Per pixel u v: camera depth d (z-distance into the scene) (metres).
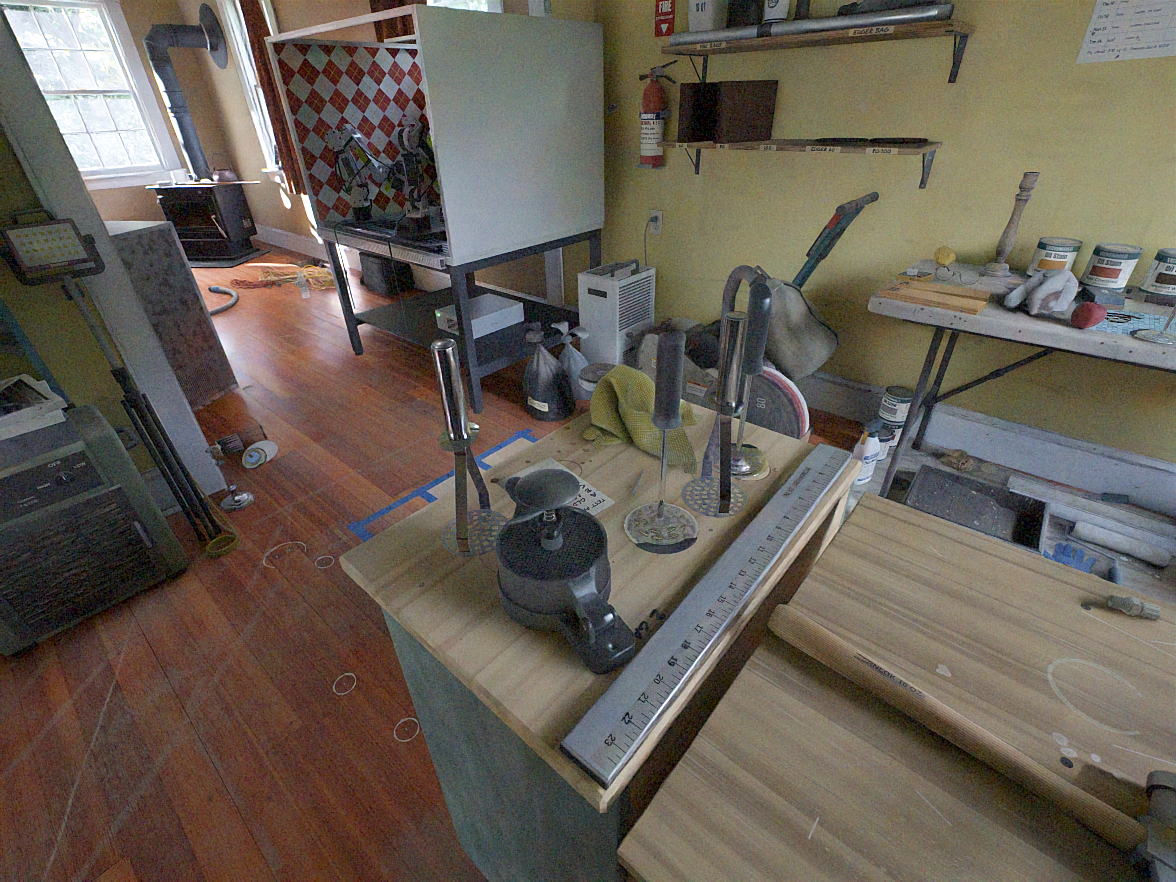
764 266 2.469
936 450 2.244
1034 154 1.735
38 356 1.547
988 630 0.556
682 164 2.525
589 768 0.440
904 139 1.853
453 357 0.565
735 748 0.463
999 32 1.674
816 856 0.396
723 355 0.635
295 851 1.094
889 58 1.873
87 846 1.111
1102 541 1.733
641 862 0.395
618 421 0.848
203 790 1.197
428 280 4.284
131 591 1.639
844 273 2.257
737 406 0.664
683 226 2.654
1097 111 1.608
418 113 3.099
